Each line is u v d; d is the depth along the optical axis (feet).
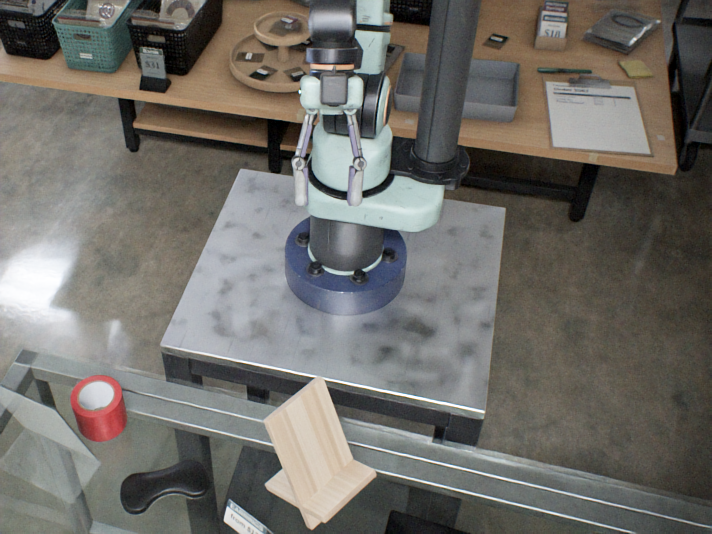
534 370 7.074
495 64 7.274
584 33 7.679
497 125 6.857
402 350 3.610
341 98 2.382
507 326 7.435
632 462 6.402
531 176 8.895
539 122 6.855
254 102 7.288
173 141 9.695
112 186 9.161
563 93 7.108
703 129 8.515
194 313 3.830
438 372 3.515
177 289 7.984
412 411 3.507
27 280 8.183
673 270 7.810
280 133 8.788
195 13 7.834
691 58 9.460
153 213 8.799
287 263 3.839
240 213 4.310
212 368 3.723
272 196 4.394
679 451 6.448
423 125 3.380
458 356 3.570
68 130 9.968
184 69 7.600
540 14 7.902
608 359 7.114
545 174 8.906
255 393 5.731
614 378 6.970
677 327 7.322
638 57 7.467
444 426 3.511
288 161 9.308
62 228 8.706
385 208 3.390
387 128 3.427
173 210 8.816
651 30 7.782
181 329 3.765
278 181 4.480
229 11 8.484
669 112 6.856
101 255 8.381
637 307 7.510
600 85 7.135
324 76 2.369
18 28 7.790
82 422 3.069
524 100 7.089
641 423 6.645
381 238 3.719
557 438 6.589
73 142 9.788
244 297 3.885
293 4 8.516
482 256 3.992
